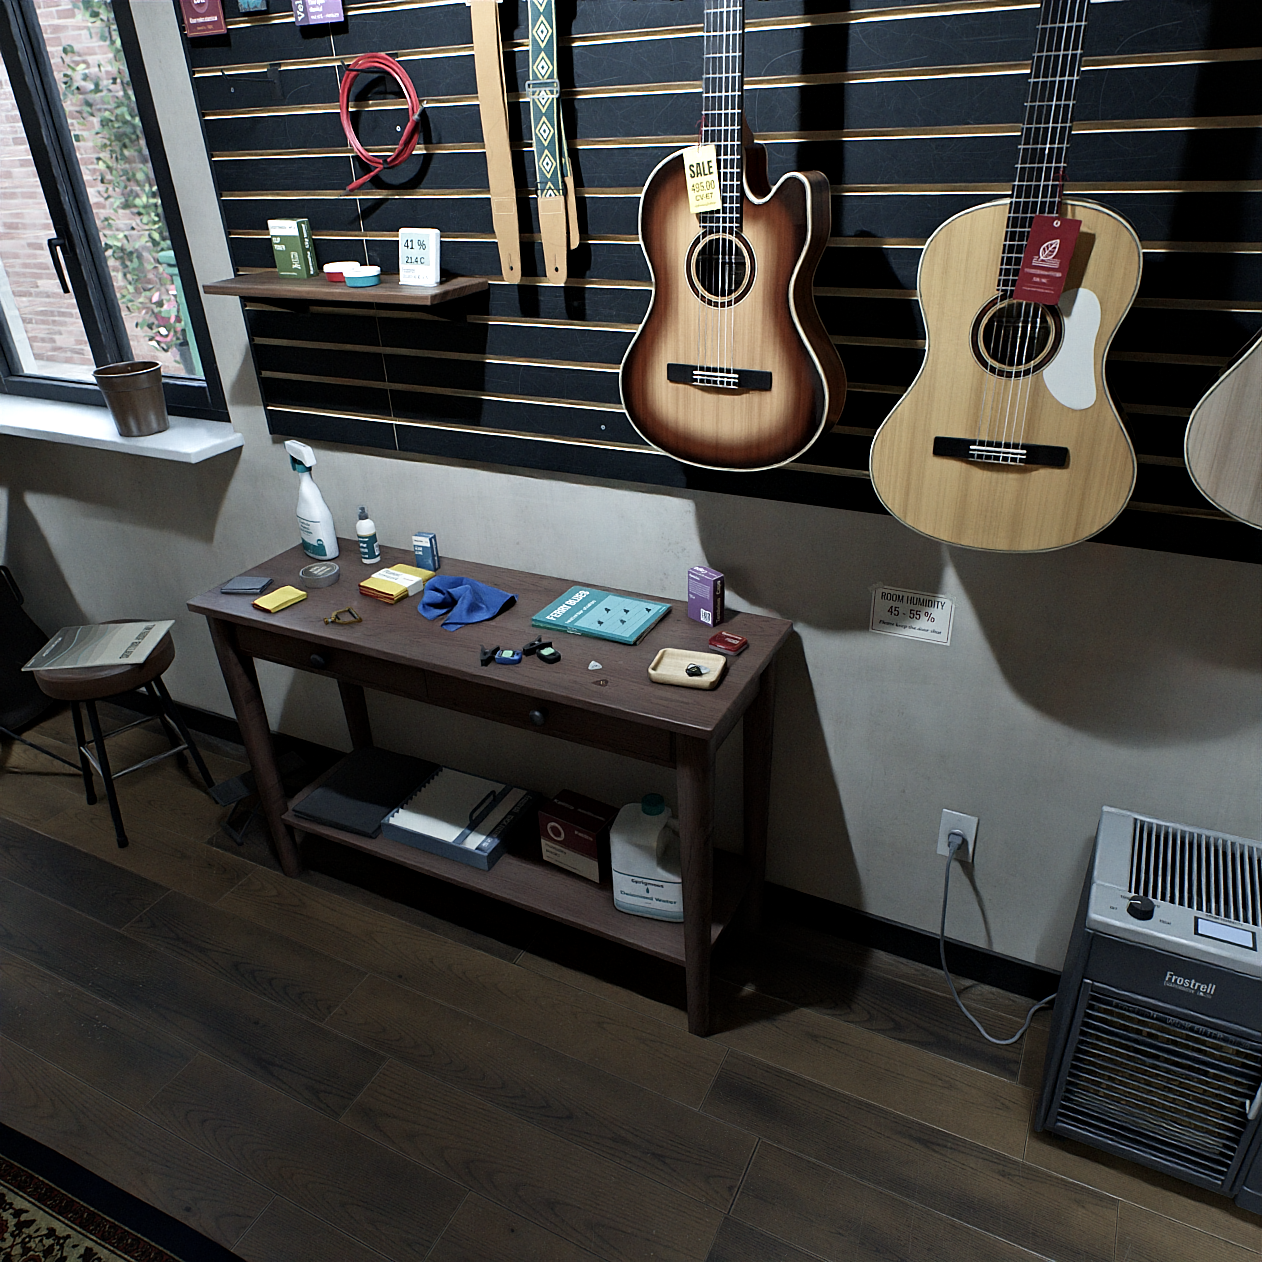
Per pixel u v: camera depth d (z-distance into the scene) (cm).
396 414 213.9
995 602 172.2
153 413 242.5
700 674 173.4
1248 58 124.0
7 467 297.0
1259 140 126.1
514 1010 209.6
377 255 197.3
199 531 267.7
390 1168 179.2
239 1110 191.1
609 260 174.8
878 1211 168.4
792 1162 176.9
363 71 171.6
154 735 311.4
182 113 206.3
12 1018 213.6
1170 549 153.2
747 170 140.9
